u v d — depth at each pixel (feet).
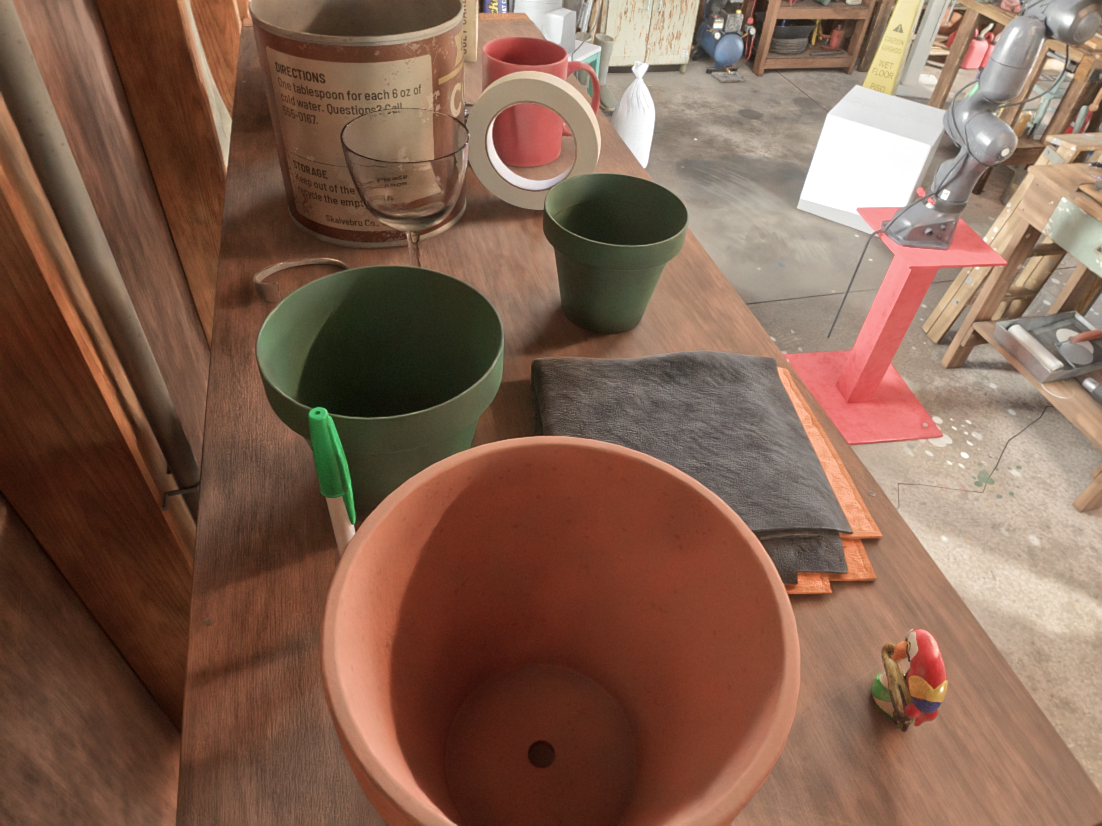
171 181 3.085
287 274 1.855
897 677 1.105
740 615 0.837
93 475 1.527
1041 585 7.191
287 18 1.898
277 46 1.638
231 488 1.364
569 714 1.088
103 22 2.617
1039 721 1.143
